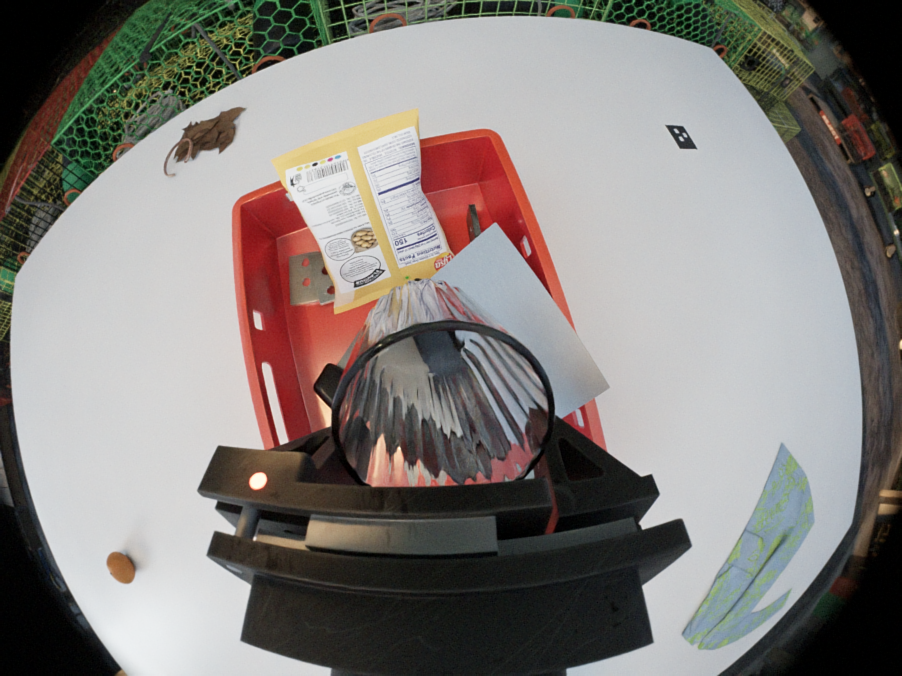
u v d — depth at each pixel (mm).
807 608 910
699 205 356
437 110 358
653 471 301
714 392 317
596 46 403
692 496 296
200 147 340
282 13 399
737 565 272
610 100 377
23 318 284
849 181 1730
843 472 299
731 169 375
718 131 388
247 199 251
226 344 306
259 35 412
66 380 280
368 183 234
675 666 245
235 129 349
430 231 279
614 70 392
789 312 341
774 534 282
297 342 307
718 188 364
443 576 51
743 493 297
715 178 367
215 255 320
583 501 84
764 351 328
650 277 334
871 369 1312
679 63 418
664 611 269
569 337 239
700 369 320
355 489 68
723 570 275
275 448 93
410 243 279
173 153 343
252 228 270
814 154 1659
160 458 279
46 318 291
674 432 308
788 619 919
